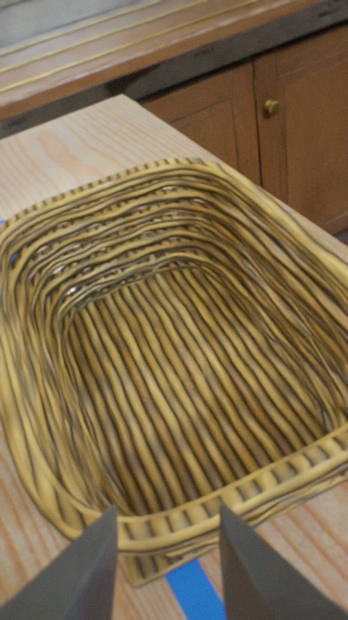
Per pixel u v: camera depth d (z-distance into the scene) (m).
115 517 0.111
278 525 0.233
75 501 0.177
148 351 0.311
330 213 1.470
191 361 0.301
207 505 0.168
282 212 0.274
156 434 0.269
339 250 0.359
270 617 0.077
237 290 0.327
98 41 0.779
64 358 0.315
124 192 0.334
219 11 0.783
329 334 0.253
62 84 0.686
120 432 0.274
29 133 0.584
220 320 0.320
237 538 0.100
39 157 0.537
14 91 0.682
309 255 0.255
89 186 0.327
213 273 0.349
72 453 0.230
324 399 0.257
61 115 0.961
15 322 0.273
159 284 0.353
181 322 0.324
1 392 0.215
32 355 0.265
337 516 0.231
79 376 0.306
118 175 0.331
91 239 0.338
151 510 0.240
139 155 0.504
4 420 0.208
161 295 0.345
